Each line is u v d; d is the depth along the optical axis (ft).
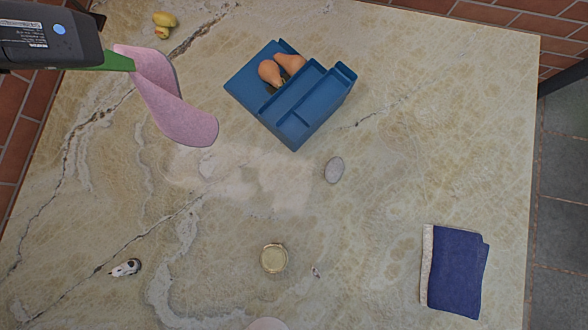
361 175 2.555
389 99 2.685
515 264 2.430
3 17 0.433
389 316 2.349
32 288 2.364
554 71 3.653
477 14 3.037
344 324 2.336
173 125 1.334
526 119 2.661
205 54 2.751
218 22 2.813
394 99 2.685
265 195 2.516
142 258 2.414
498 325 2.344
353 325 2.335
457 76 2.732
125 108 2.647
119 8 2.831
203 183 2.530
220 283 2.384
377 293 2.380
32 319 2.322
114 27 2.793
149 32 2.787
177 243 2.438
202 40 2.777
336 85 2.418
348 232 2.466
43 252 2.415
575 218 5.464
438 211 2.504
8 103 2.540
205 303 2.355
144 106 2.652
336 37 2.794
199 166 2.557
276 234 2.458
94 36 0.534
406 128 2.636
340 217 2.488
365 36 2.799
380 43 2.787
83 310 2.338
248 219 2.478
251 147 2.592
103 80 2.695
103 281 2.379
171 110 1.229
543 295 5.213
